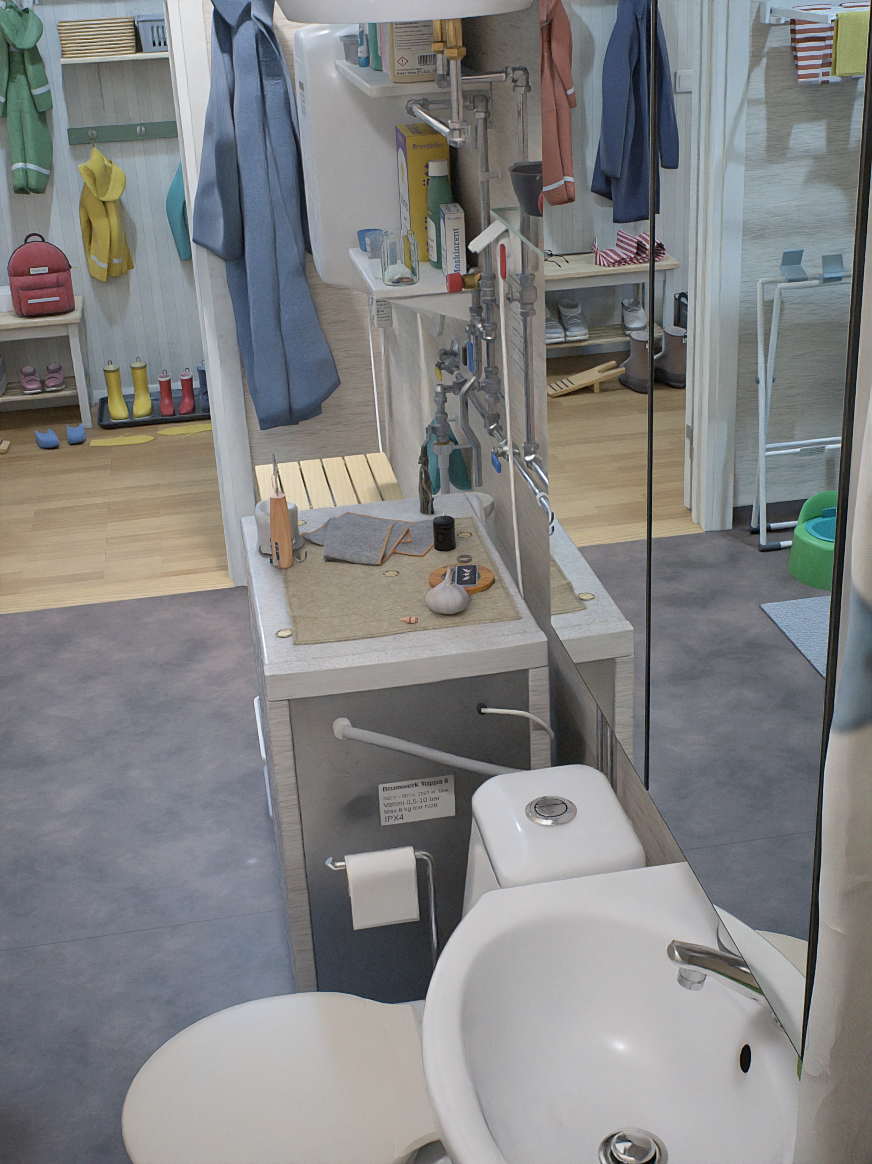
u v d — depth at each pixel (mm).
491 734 2149
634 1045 1441
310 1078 1907
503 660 2098
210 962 2830
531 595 2579
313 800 2141
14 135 5581
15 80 5533
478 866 1848
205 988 2762
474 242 2273
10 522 4970
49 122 5703
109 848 3194
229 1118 1852
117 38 5413
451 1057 1290
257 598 2275
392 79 2400
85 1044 2640
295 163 3845
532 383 2268
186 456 5489
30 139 5583
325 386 4034
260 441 4246
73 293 5716
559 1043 1449
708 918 1445
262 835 3210
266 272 3895
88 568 4583
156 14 5599
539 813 1788
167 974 2804
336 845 2179
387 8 1822
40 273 5612
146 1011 2712
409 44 2369
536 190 1806
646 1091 1403
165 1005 2724
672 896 1479
